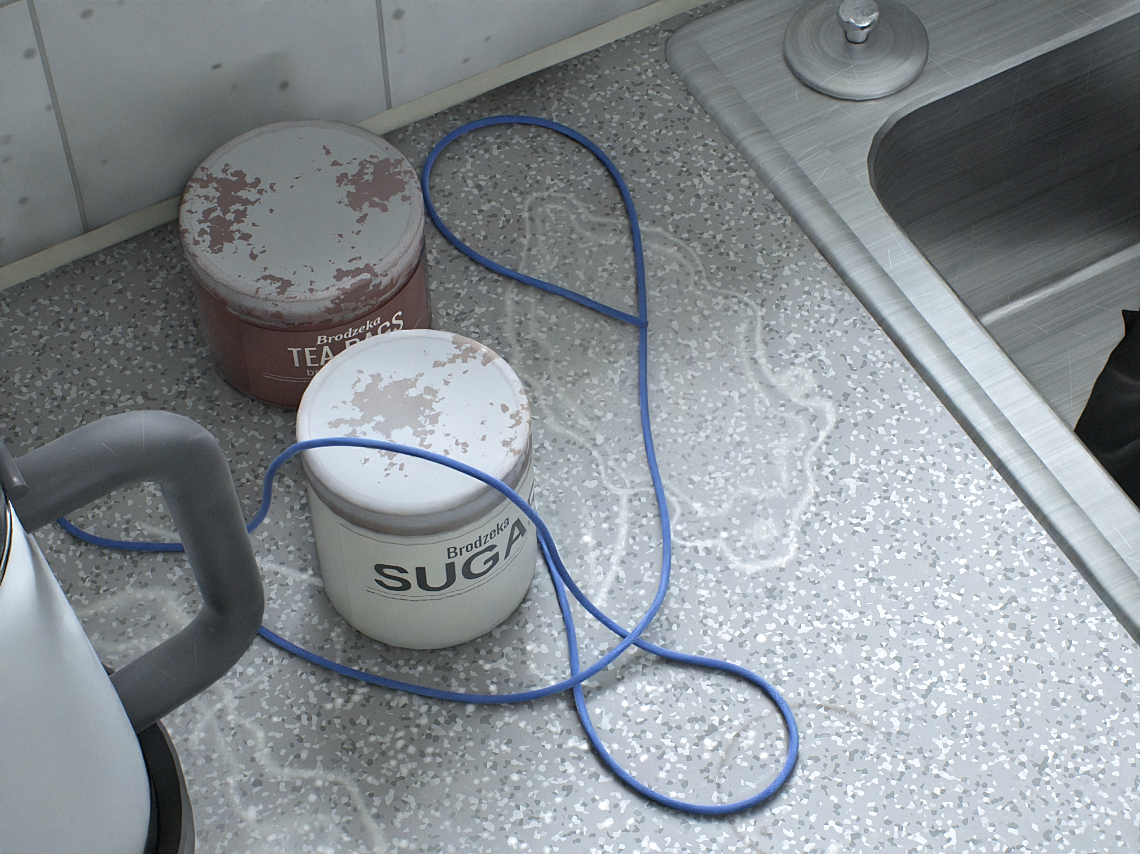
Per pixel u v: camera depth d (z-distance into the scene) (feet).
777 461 3.653
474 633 3.471
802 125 4.018
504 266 3.872
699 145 4.008
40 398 3.741
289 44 3.827
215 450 2.937
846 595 3.520
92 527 3.607
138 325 3.817
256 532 3.597
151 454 2.862
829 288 3.836
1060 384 4.428
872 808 3.330
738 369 3.750
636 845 3.305
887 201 4.137
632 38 4.145
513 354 3.774
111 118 3.756
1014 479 3.616
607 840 3.309
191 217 3.612
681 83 4.085
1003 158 4.245
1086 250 4.539
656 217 3.923
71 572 3.564
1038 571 3.538
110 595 3.541
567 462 3.658
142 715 3.209
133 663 3.227
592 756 3.381
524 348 3.780
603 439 3.681
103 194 3.857
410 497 3.247
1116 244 4.572
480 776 3.367
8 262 3.861
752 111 4.036
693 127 4.030
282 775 3.373
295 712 3.428
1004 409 3.690
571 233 3.907
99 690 3.040
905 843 3.300
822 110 4.035
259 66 3.829
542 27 4.073
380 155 3.675
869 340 3.777
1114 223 4.526
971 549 3.561
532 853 3.300
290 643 3.475
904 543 3.568
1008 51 4.103
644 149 4.005
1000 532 3.576
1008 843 3.298
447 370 3.364
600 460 3.659
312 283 3.539
